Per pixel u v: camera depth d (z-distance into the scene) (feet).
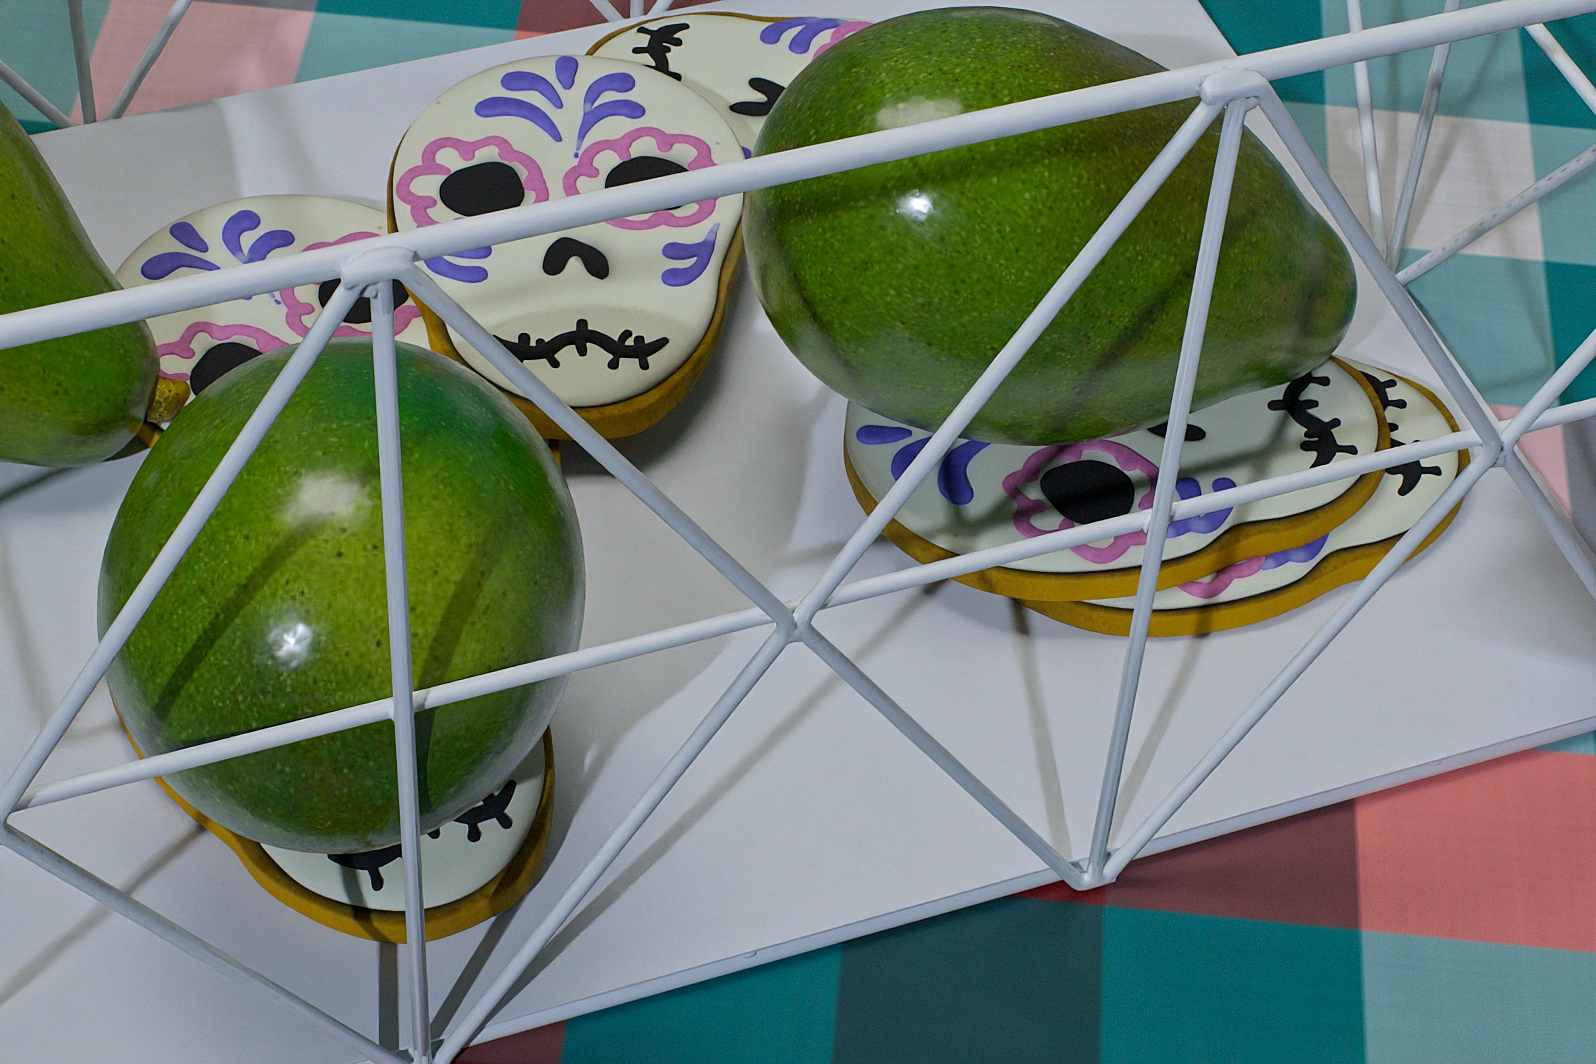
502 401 1.687
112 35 2.333
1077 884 1.855
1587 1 1.510
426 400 1.626
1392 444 2.045
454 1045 1.748
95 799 1.850
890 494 1.567
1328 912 1.865
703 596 1.976
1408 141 2.326
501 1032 1.772
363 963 1.784
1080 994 1.818
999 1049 1.791
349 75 2.286
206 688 1.568
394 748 1.576
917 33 1.845
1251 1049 1.799
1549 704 1.952
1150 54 2.346
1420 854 1.896
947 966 1.826
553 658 1.580
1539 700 1.954
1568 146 2.331
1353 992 1.828
